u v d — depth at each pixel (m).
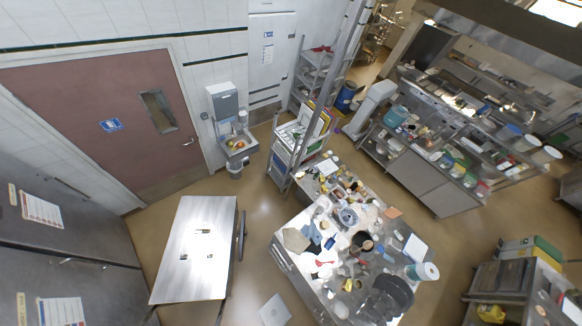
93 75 1.293
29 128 1.281
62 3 1.007
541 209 4.034
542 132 5.789
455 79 4.643
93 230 1.666
